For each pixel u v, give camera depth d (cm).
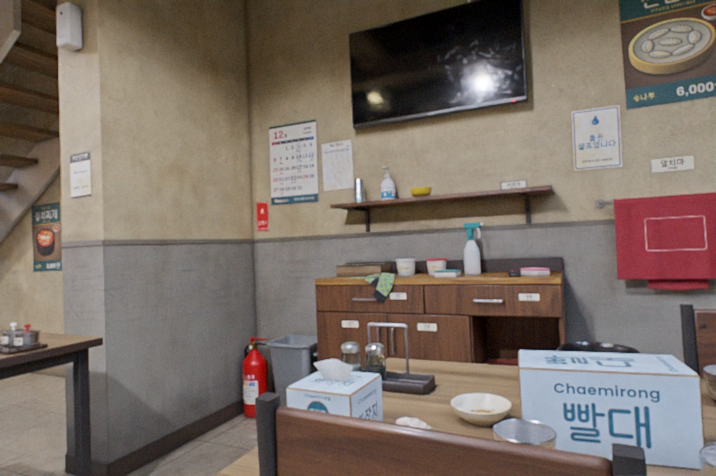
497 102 234.1
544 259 229.4
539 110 234.3
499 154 242.6
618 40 219.5
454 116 253.0
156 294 236.4
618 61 219.4
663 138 211.4
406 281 222.1
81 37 218.3
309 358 261.9
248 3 314.8
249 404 281.2
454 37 243.8
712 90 203.4
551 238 231.1
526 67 231.5
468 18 240.7
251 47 313.4
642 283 214.1
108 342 211.0
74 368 171.5
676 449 59.6
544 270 203.5
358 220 277.5
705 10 204.8
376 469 44.7
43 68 344.2
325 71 288.3
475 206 247.7
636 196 215.7
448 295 213.3
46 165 402.8
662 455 60.1
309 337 285.1
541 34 234.3
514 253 238.6
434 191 257.5
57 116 404.1
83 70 218.9
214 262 275.6
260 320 307.7
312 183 290.9
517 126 238.8
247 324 300.1
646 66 214.2
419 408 85.1
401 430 43.6
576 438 63.5
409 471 43.1
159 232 240.5
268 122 306.7
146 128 236.4
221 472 63.5
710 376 80.6
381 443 44.4
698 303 204.9
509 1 232.0
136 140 230.6
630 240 209.1
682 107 208.4
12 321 430.3
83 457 170.1
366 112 265.5
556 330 227.0
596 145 222.9
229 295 286.0
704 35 204.9
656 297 211.7
